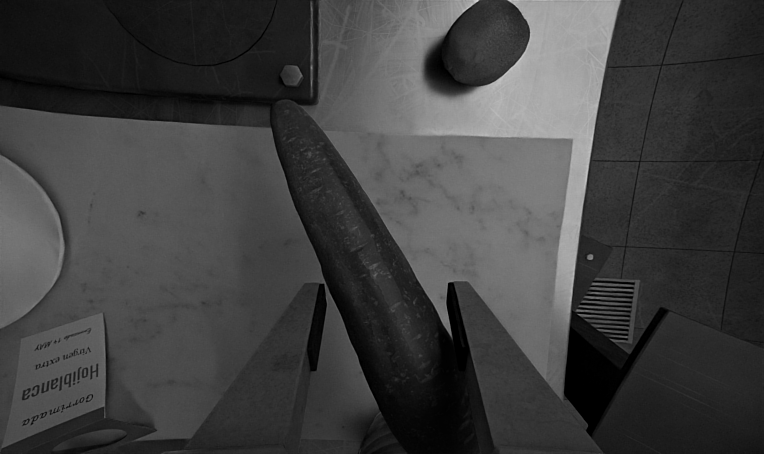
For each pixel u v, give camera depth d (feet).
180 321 1.086
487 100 0.995
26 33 0.934
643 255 4.058
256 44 0.926
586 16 0.965
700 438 1.504
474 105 0.997
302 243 1.048
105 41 0.931
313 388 1.113
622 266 4.078
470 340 0.447
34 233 1.017
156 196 1.033
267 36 0.923
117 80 0.943
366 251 0.498
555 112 0.998
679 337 1.452
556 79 0.986
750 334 4.162
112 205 1.038
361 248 0.499
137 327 1.090
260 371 0.420
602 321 4.173
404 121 1.005
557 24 0.968
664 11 3.720
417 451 0.491
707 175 3.931
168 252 1.056
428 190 1.022
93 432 1.134
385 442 0.919
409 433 0.487
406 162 1.011
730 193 3.956
